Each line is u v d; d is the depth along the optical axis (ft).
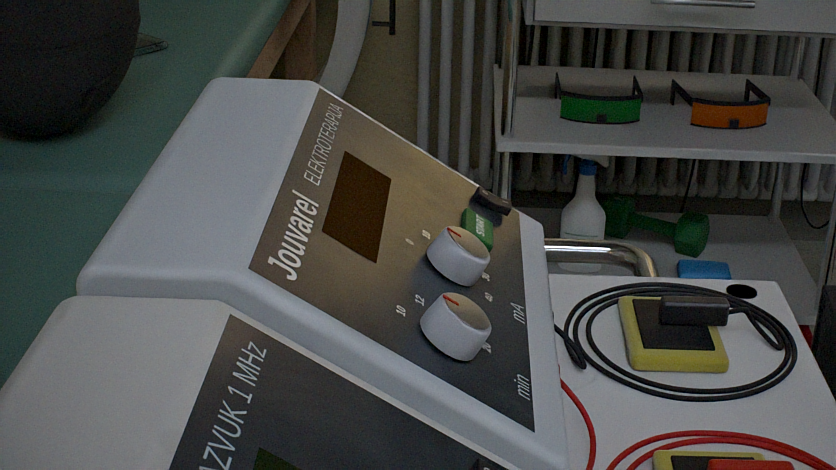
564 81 7.664
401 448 1.547
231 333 1.523
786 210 9.144
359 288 1.833
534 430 1.806
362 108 8.754
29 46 3.853
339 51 6.985
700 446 2.101
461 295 1.882
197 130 2.145
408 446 1.561
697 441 2.101
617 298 2.577
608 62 8.647
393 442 1.547
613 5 6.319
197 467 1.278
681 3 6.176
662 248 7.867
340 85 7.073
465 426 1.755
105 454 1.252
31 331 2.982
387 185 2.228
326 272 1.810
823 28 6.392
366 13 6.940
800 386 2.301
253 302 1.664
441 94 8.281
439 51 8.589
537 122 6.919
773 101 7.497
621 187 8.675
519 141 6.618
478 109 8.775
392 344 1.755
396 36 8.538
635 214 7.933
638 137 6.769
